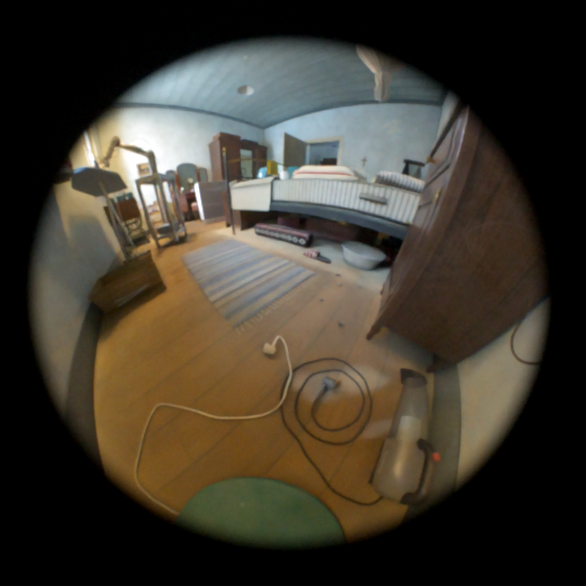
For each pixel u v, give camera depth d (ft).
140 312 1.643
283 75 2.594
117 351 1.054
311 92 3.836
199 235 5.187
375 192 1.686
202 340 1.437
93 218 1.783
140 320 1.521
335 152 12.126
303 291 2.256
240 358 1.321
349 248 3.509
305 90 3.703
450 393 0.678
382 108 3.622
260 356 1.359
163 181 3.540
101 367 0.817
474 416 0.343
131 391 0.781
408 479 0.275
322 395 1.058
